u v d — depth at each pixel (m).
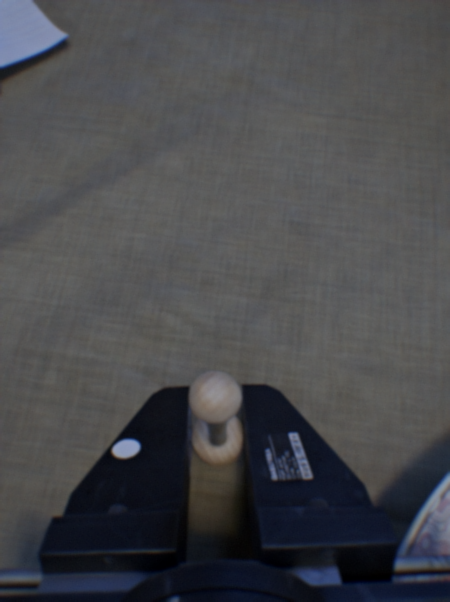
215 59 0.301
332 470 0.154
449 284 0.240
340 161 0.270
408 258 0.246
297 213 0.257
